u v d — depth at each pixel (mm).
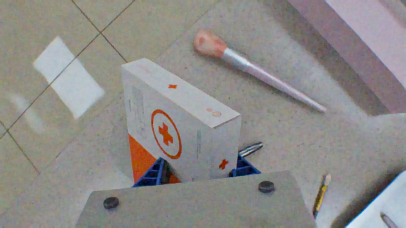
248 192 126
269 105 406
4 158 1420
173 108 185
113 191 139
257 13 410
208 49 390
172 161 207
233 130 174
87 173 427
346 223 393
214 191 130
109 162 424
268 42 408
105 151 425
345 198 394
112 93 1375
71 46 1400
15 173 1412
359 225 370
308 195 398
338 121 397
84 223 120
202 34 389
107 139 425
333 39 381
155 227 113
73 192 428
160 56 421
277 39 407
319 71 401
